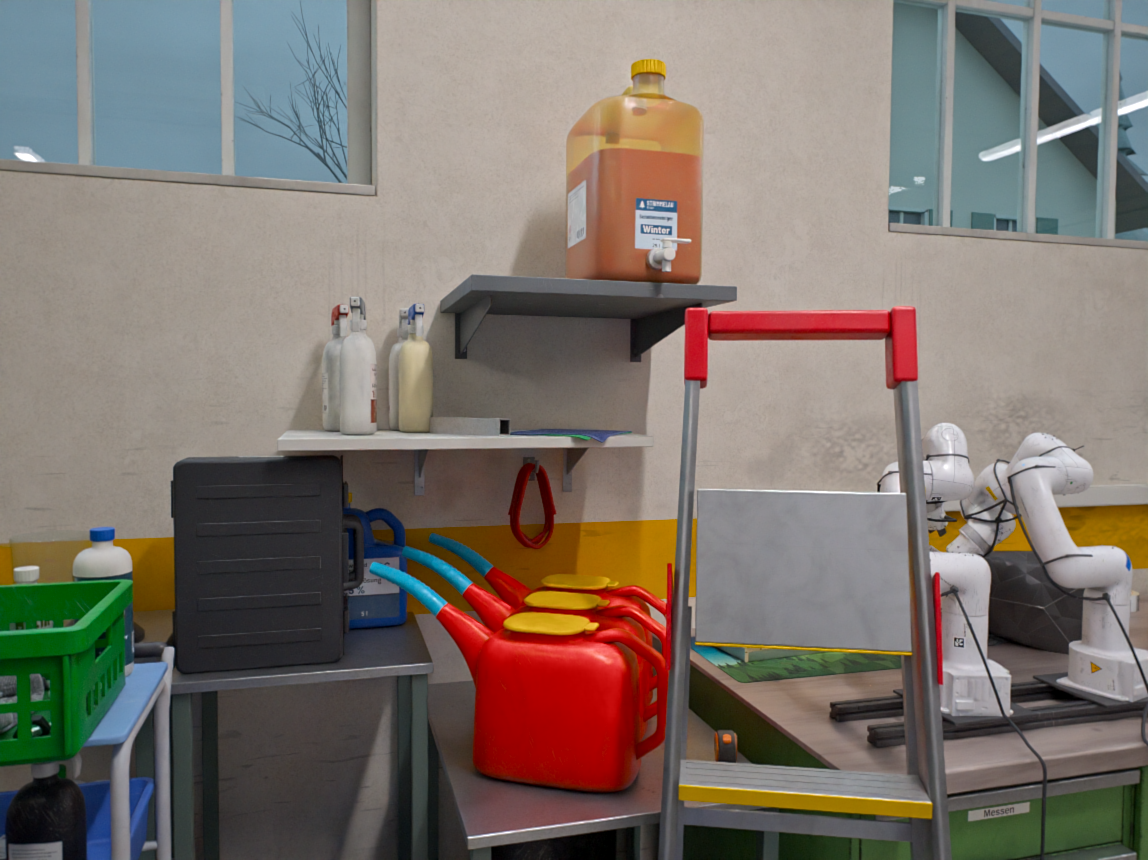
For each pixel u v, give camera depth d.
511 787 1.534
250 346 1.943
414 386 1.828
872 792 1.298
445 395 2.069
